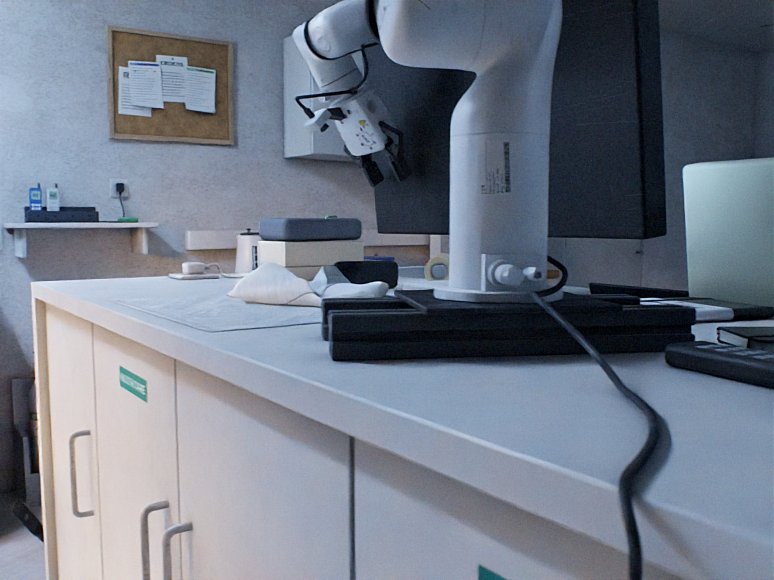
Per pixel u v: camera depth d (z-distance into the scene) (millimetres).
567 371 616
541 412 483
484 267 700
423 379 586
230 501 778
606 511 351
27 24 3210
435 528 493
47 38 3259
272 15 3842
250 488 734
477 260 712
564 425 452
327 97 1289
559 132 1064
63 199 3348
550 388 553
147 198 3558
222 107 3716
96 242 3443
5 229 3225
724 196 1055
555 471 376
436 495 490
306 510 640
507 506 435
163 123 3558
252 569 741
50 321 1504
